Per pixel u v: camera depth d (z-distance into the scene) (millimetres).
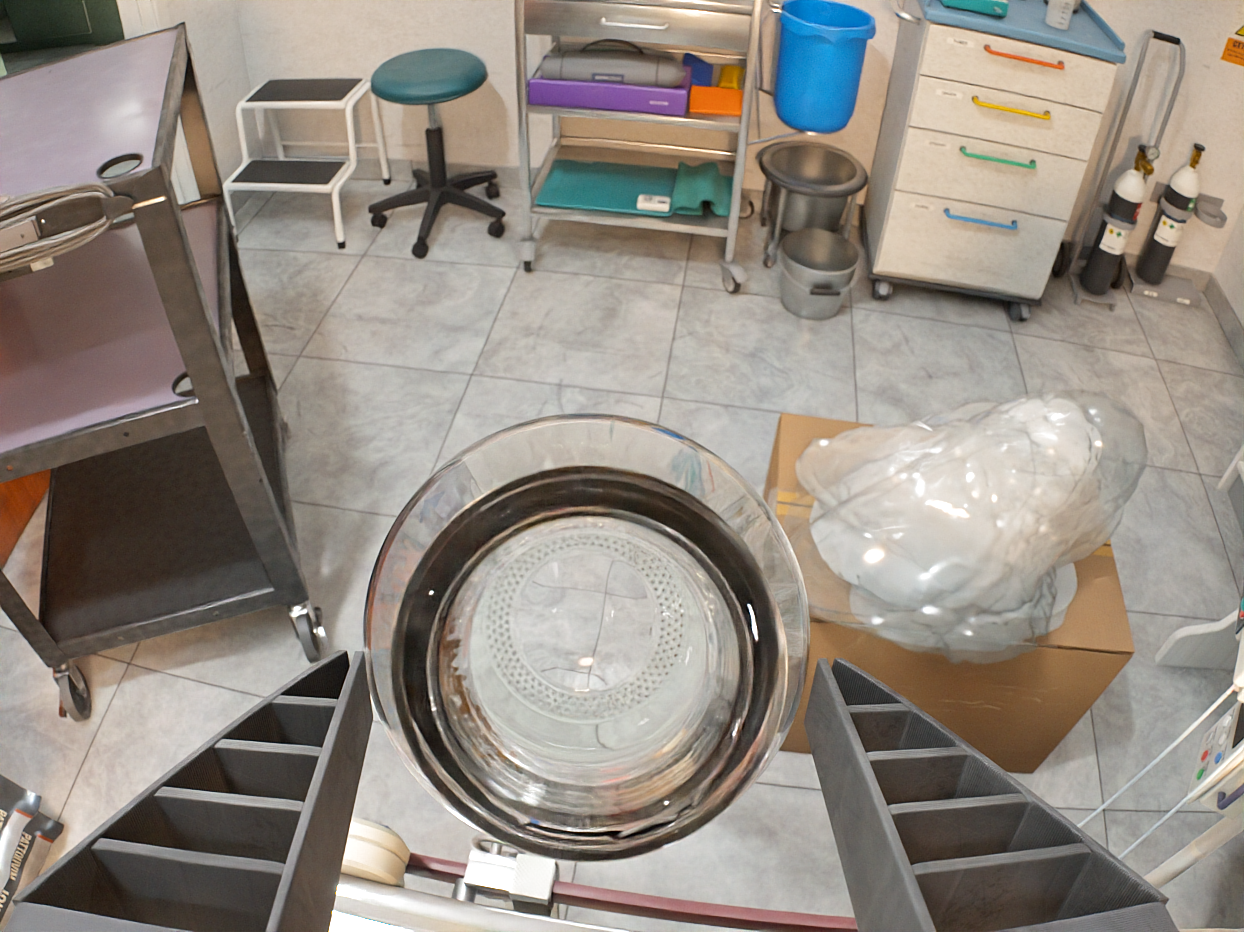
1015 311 2550
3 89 1265
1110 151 2406
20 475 1201
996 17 1963
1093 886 118
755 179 2860
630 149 2847
